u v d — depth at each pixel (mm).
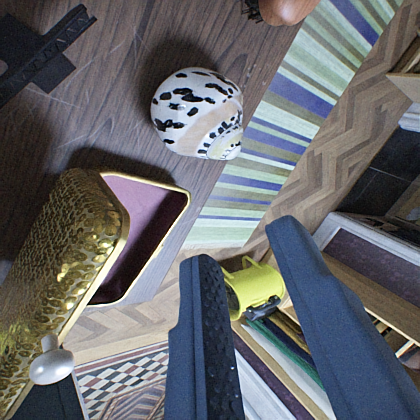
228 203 1757
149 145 266
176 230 353
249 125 1477
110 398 2475
